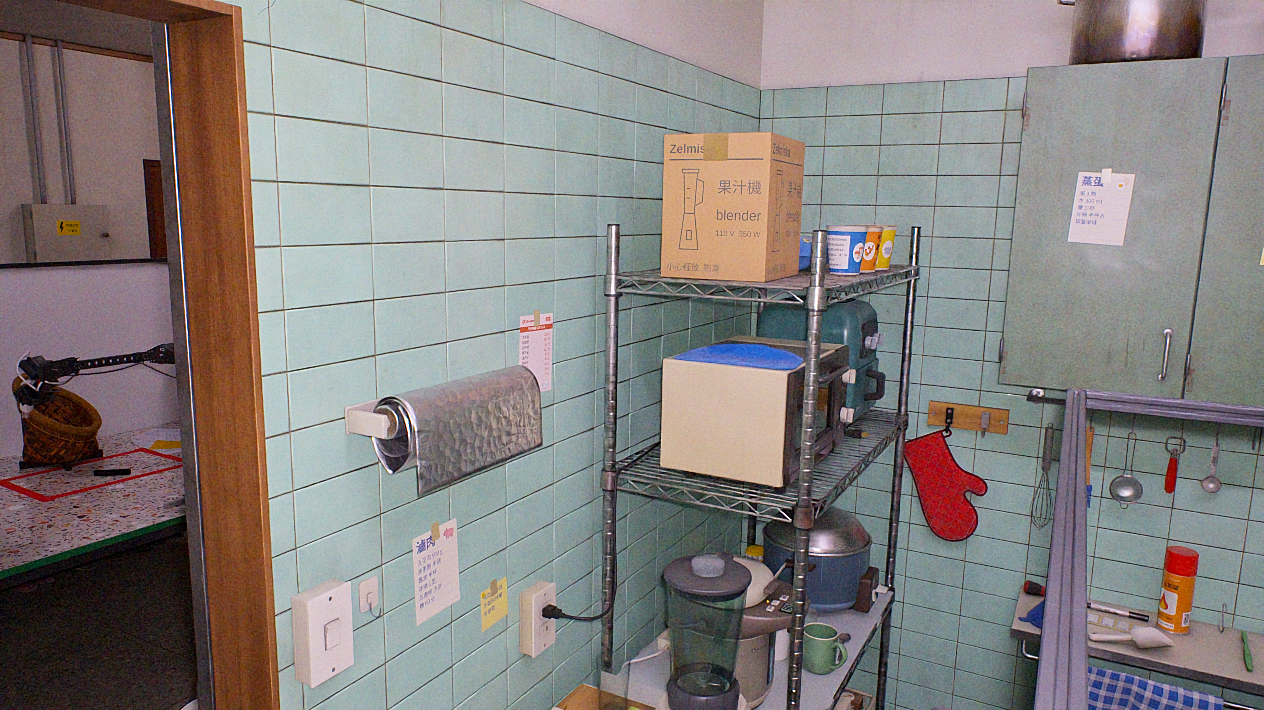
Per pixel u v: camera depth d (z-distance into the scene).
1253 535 2.025
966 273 2.249
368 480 1.245
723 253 1.607
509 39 1.429
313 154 1.102
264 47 1.024
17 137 4.134
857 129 2.331
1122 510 2.151
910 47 2.238
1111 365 1.853
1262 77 1.659
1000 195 2.184
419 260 1.293
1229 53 1.920
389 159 1.219
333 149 1.130
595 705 1.711
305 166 1.093
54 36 4.138
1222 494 2.044
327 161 1.123
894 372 2.375
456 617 1.458
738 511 1.611
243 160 1.014
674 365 1.677
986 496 2.304
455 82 1.323
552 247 1.601
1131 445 2.121
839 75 2.335
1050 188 1.861
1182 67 1.718
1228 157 1.703
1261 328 1.716
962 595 2.372
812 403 1.520
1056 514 0.590
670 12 1.922
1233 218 1.713
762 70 2.435
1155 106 1.749
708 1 2.089
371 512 1.257
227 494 1.115
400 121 1.230
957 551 2.361
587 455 1.791
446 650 1.443
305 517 1.150
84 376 3.976
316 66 1.093
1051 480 2.221
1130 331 1.827
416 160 1.266
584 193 1.680
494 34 1.394
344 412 1.192
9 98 4.088
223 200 1.038
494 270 1.455
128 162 4.612
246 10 0.998
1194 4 1.750
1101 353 1.859
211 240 1.059
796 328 2.136
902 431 2.308
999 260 2.206
